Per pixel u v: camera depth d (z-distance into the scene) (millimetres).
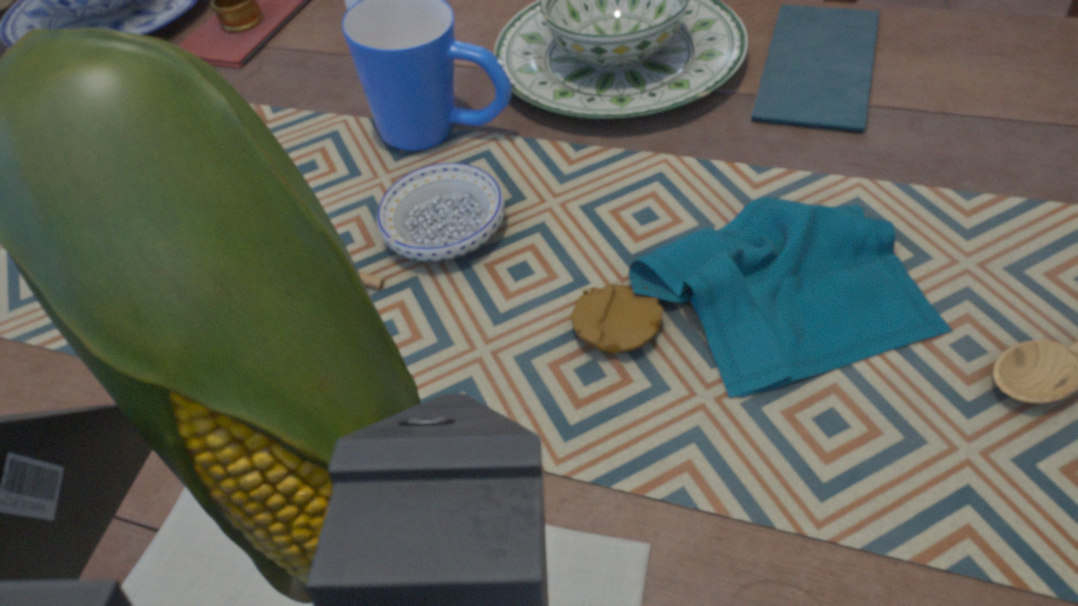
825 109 663
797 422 479
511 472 91
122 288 141
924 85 682
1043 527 422
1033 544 417
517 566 82
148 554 468
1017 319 511
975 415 470
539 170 659
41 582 78
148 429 155
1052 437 455
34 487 143
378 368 173
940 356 499
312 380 156
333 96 768
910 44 724
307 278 159
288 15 872
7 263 653
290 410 154
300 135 728
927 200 590
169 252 142
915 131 645
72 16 874
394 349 183
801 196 606
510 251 600
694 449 474
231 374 148
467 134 702
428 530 86
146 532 478
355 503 89
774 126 668
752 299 514
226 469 156
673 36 699
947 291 532
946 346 503
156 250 142
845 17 750
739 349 512
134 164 141
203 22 893
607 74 729
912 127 649
